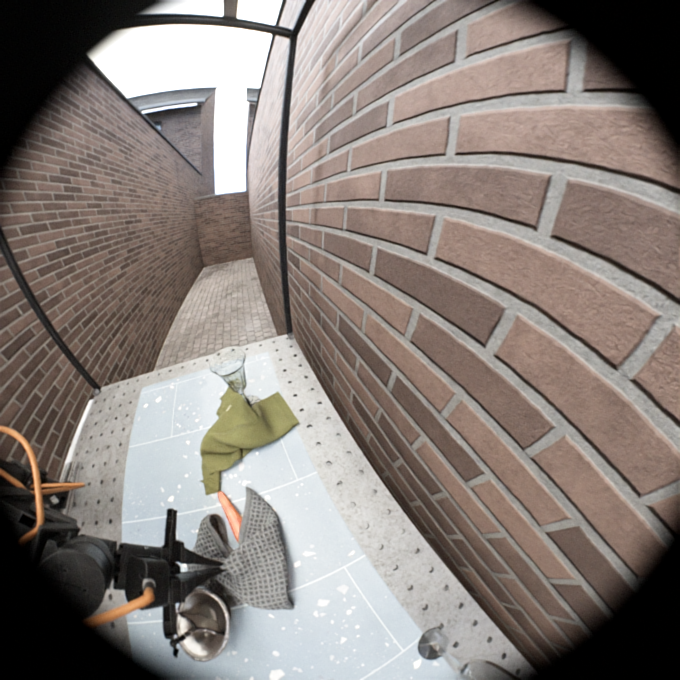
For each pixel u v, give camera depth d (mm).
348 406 563
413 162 162
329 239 412
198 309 2445
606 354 58
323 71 190
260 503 250
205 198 3311
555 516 76
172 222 2085
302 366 575
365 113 178
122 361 912
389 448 391
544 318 103
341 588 148
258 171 1456
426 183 162
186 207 2700
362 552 204
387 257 263
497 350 151
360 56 111
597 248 51
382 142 184
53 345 295
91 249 553
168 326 1936
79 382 445
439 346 220
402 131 150
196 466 284
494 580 116
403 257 236
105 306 758
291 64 161
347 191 296
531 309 112
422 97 102
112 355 800
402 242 228
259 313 2436
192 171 2726
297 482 308
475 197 123
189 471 270
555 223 73
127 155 627
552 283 90
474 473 187
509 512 129
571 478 73
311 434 402
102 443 219
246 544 160
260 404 440
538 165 63
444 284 192
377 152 200
